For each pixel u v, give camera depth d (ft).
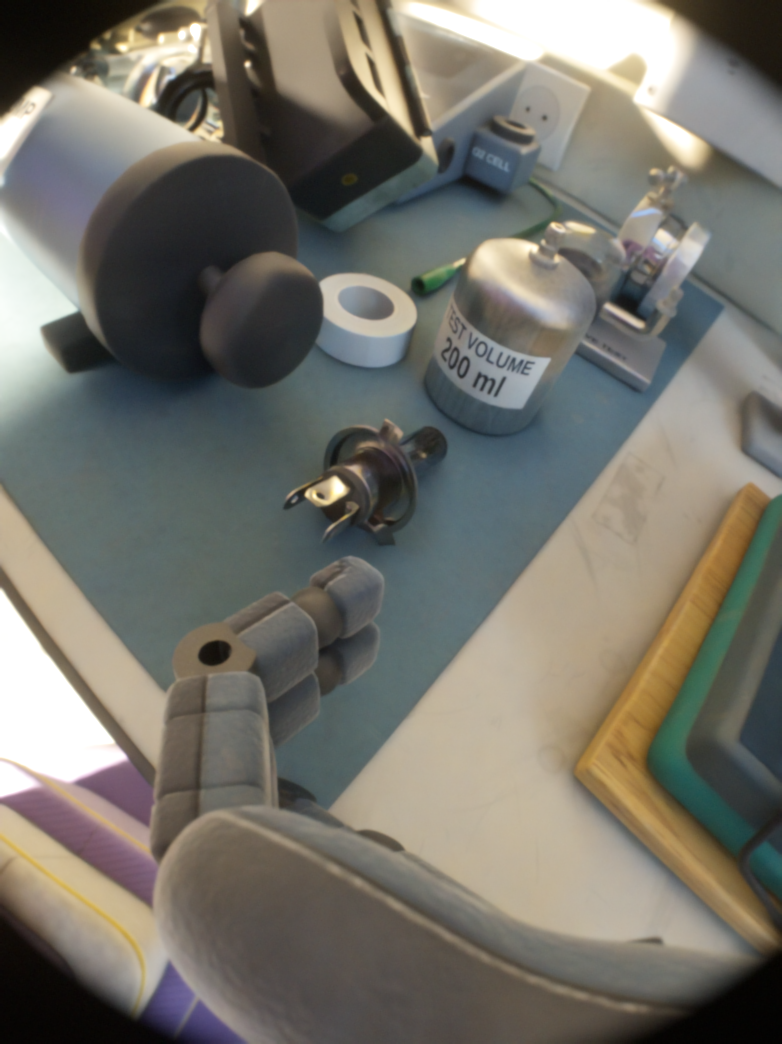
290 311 0.530
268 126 0.871
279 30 0.837
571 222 1.445
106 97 0.544
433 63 1.183
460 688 0.564
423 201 1.256
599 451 0.854
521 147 1.244
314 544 0.613
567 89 1.375
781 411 1.067
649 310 1.113
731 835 0.443
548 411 0.880
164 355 0.605
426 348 0.893
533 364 0.680
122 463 0.607
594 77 1.330
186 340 0.618
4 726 2.723
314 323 0.581
